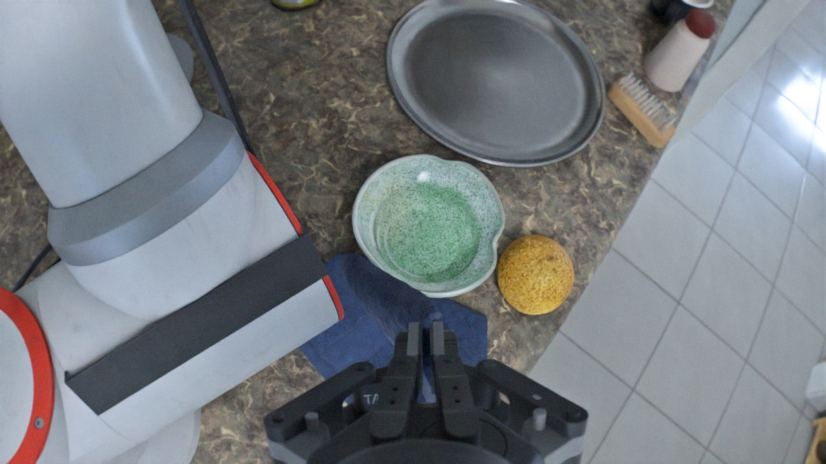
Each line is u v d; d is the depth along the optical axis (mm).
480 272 414
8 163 469
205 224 217
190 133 221
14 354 204
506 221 489
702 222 1576
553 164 519
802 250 1578
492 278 466
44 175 192
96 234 195
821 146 1804
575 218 497
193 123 224
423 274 446
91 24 170
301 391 414
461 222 462
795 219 1629
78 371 212
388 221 458
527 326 451
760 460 1270
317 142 505
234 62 538
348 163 499
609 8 629
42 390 200
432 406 192
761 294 1491
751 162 1706
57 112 175
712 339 1416
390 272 414
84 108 179
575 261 479
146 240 202
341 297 426
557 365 1355
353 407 224
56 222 205
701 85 947
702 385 1357
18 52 158
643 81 581
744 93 1852
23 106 171
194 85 522
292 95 525
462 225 461
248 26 560
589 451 1267
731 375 1374
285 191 482
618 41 604
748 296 1484
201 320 229
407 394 191
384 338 422
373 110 525
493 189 435
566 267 440
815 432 1309
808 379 1383
